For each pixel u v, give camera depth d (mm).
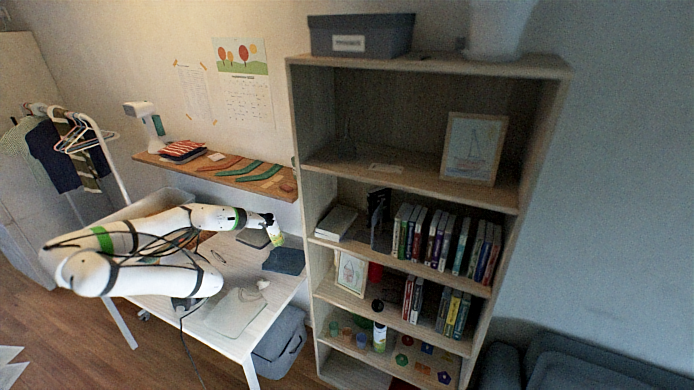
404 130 1162
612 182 948
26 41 1997
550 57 805
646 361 1162
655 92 812
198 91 1574
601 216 1005
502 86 952
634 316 1105
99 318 2216
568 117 922
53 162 1859
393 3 992
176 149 1598
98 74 1901
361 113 1209
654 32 763
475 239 1011
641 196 931
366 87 1151
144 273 946
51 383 1828
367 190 1368
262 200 1746
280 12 1180
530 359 1236
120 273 879
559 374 1075
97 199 2568
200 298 1355
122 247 1026
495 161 899
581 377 1052
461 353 1170
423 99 1078
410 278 1199
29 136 1741
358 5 1043
